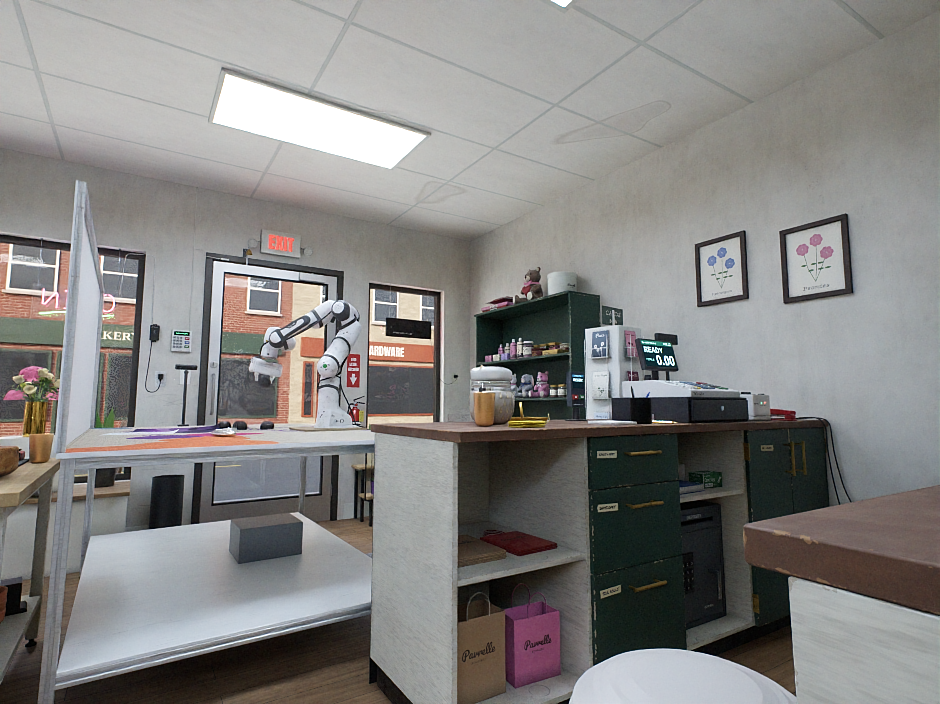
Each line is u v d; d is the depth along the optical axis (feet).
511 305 14.121
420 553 5.332
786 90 9.368
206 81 9.236
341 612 6.541
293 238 14.771
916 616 1.111
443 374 17.152
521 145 11.458
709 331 10.336
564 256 14.026
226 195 14.070
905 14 7.706
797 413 8.894
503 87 9.369
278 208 14.769
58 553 5.141
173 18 7.751
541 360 13.880
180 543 9.601
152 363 12.834
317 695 5.986
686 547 7.026
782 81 9.239
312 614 6.356
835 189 8.609
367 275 16.021
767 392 9.330
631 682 2.486
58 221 12.111
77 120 10.547
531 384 14.050
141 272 13.091
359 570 8.009
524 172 12.790
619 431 5.932
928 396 7.467
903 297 7.770
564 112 10.169
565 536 5.968
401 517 5.750
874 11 7.637
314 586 7.320
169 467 12.835
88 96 9.725
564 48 8.353
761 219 9.599
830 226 8.610
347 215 15.724
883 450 7.868
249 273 14.211
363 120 10.362
